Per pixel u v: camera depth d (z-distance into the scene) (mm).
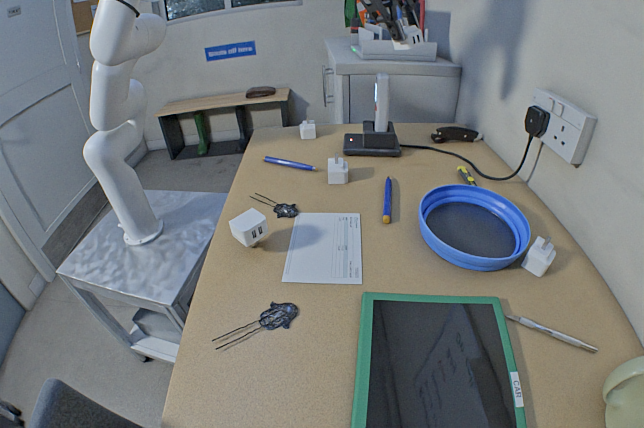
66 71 1363
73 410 194
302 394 270
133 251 704
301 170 611
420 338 299
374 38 830
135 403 858
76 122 1550
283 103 2117
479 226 442
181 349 309
